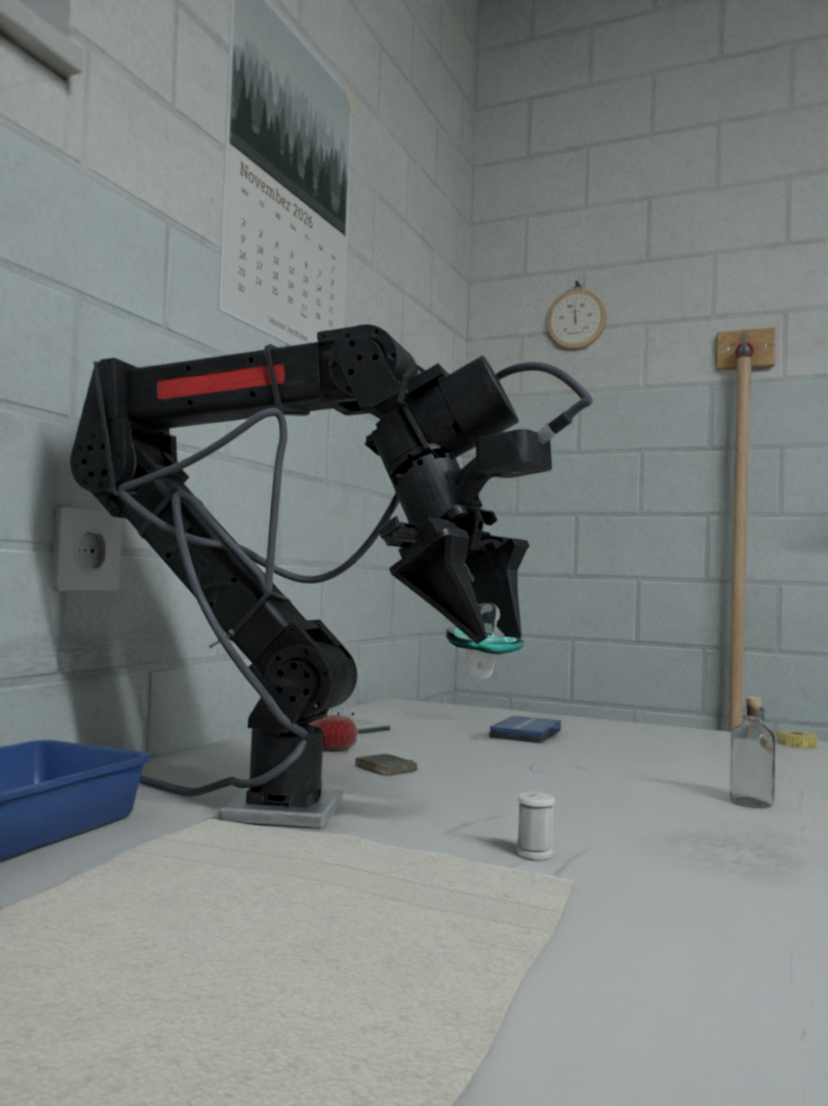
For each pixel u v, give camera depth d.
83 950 0.443
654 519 1.654
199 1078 0.335
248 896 0.524
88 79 0.853
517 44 1.816
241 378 0.732
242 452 1.097
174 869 0.567
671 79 1.680
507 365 1.790
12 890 0.535
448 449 0.688
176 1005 0.391
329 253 1.286
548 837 0.631
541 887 0.560
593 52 1.747
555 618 1.724
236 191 1.072
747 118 1.620
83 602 0.856
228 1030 0.371
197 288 1.009
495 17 1.837
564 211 1.757
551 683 1.722
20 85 0.778
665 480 1.649
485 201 1.827
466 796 0.807
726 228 1.625
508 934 0.483
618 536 1.681
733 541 1.555
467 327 1.833
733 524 1.557
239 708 1.102
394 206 1.492
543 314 1.764
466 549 0.632
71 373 0.839
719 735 1.202
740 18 1.633
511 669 1.757
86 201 0.851
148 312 0.934
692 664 1.614
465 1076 0.344
